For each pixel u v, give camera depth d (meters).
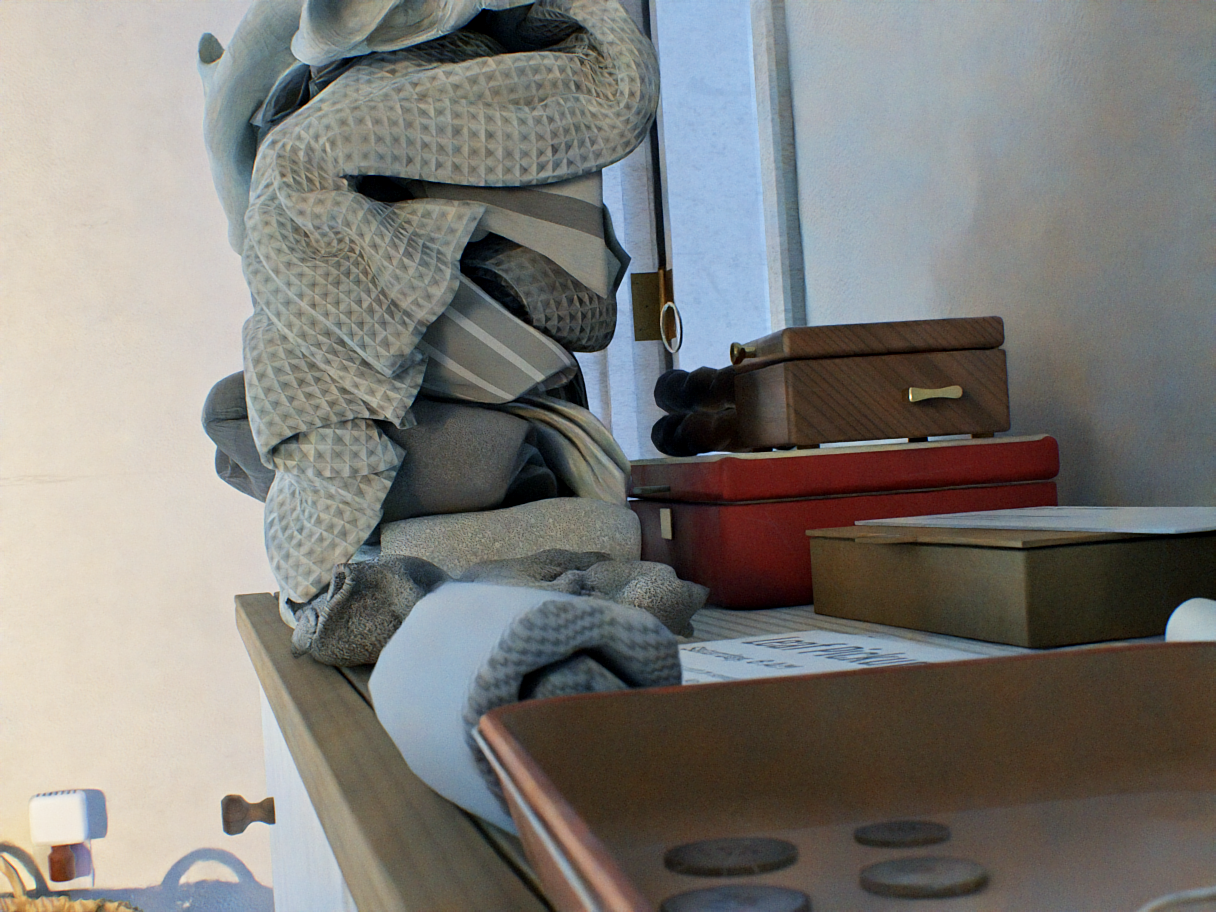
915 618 0.730
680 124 2.269
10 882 2.158
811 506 0.879
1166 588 0.658
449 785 0.393
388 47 0.934
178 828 2.252
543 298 0.903
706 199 2.274
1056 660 0.372
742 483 0.872
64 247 2.231
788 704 0.361
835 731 0.361
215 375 2.272
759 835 0.345
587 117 0.899
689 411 1.104
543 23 0.978
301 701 0.630
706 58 2.277
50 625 2.220
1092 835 0.325
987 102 1.087
